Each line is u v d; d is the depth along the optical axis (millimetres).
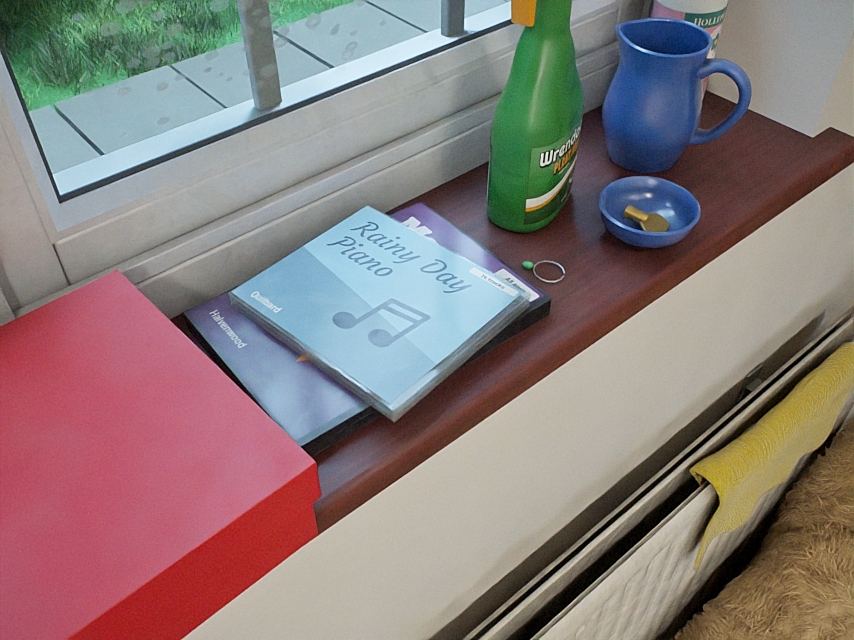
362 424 457
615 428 743
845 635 836
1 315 444
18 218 431
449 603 705
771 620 876
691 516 757
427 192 621
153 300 505
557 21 499
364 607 593
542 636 661
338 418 445
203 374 404
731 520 847
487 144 640
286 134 523
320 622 559
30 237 442
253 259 542
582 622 698
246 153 509
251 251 537
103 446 372
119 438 376
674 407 828
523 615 698
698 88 594
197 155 495
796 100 672
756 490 829
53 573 327
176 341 421
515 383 489
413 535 582
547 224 592
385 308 493
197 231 508
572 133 552
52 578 325
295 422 443
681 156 656
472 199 615
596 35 677
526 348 502
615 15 679
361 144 567
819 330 1063
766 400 863
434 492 566
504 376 486
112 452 370
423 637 708
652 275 551
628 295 538
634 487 889
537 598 698
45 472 362
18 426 381
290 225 547
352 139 559
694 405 871
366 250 533
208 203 508
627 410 738
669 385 779
